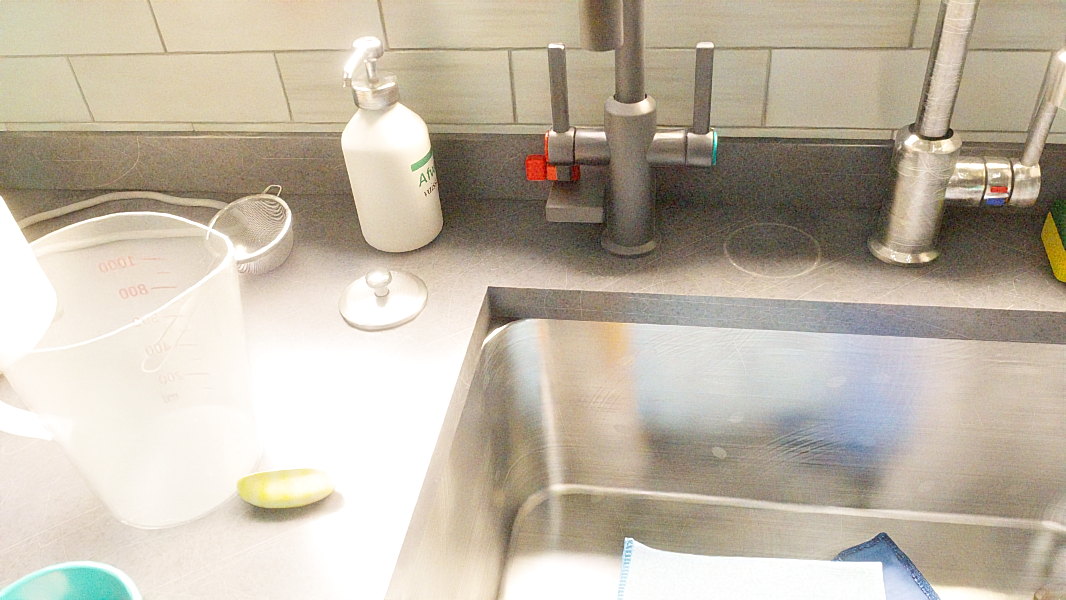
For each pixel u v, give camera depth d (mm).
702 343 654
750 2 615
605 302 644
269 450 537
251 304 657
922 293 608
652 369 677
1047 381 620
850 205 695
